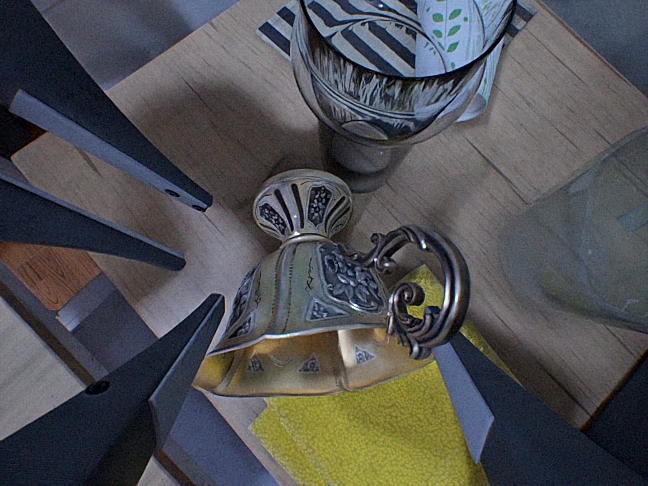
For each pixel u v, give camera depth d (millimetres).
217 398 238
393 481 214
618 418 228
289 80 286
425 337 83
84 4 254
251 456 817
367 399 223
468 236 271
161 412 71
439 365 98
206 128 273
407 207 272
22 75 68
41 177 257
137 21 291
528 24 313
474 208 276
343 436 217
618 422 226
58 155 261
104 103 80
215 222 260
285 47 288
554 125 295
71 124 76
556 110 298
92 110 78
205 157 269
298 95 284
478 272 267
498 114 293
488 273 267
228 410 237
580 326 264
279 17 293
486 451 71
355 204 269
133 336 849
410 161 280
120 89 274
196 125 273
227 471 808
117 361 836
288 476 232
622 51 321
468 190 279
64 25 255
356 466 215
